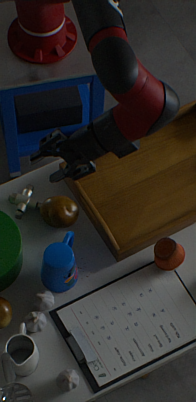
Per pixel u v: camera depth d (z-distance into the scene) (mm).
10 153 2817
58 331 2019
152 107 1708
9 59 2533
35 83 2513
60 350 2002
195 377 2769
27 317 1991
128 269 2083
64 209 2062
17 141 2765
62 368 1985
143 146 2205
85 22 1707
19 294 2052
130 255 2092
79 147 1816
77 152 1851
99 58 1661
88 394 1964
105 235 2069
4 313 1964
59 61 2535
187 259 2097
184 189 2160
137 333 2017
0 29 2575
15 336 1914
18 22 2490
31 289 2057
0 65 2524
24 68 2522
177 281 2070
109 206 2136
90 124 1810
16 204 2122
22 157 3059
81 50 2552
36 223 2124
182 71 3220
